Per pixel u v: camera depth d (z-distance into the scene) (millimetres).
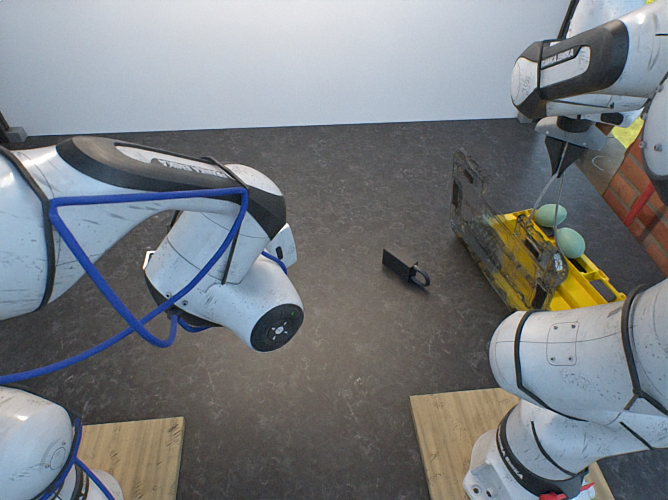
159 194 324
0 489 388
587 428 536
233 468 756
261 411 825
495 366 507
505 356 490
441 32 1327
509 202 1251
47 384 853
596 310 440
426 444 772
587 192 1289
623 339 358
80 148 302
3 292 261
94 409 821
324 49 1328
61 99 1356
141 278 1036
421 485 743
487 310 993
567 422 555
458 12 1291
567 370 436
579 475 587
